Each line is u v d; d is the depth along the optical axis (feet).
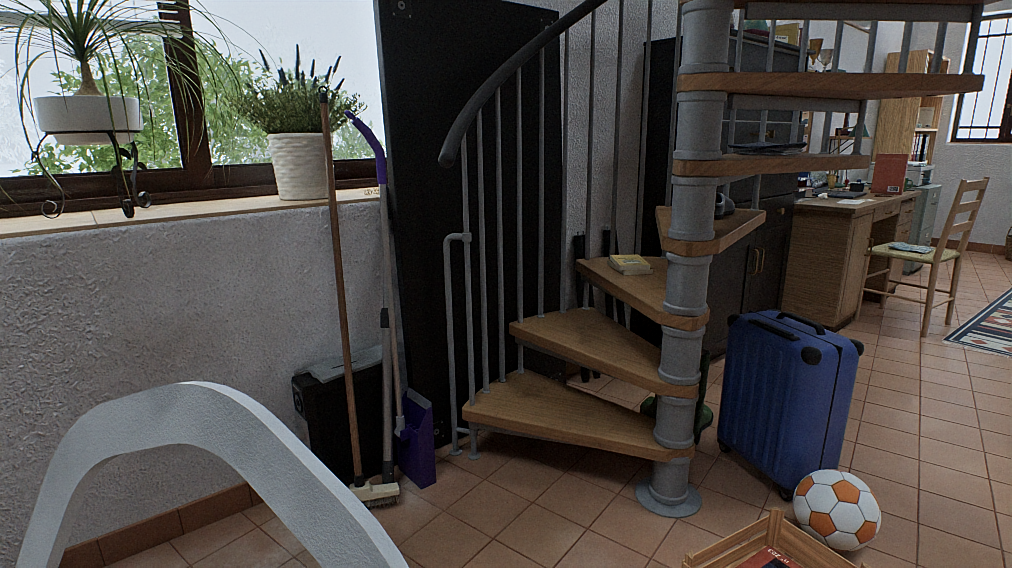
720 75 4.181
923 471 5.829
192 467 5.023
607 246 8.250
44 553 0.516
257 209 4.949
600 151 7.894
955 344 9.350
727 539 4.475
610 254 7.089
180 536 5.038
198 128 5.664
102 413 0.477
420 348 6.070
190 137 5.633
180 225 4.558
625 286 5.784
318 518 0.349
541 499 5.542
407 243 5.749
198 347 4.850
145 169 4.992
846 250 9.284
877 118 15.761
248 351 5.155
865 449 6.283
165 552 4.834
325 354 5.693
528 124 6.594
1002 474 5.719
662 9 8.169
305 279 5.384
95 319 4.287
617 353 5.756
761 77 4.180
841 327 10.219
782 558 4.569
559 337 6.242
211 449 0.406
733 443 5.970
